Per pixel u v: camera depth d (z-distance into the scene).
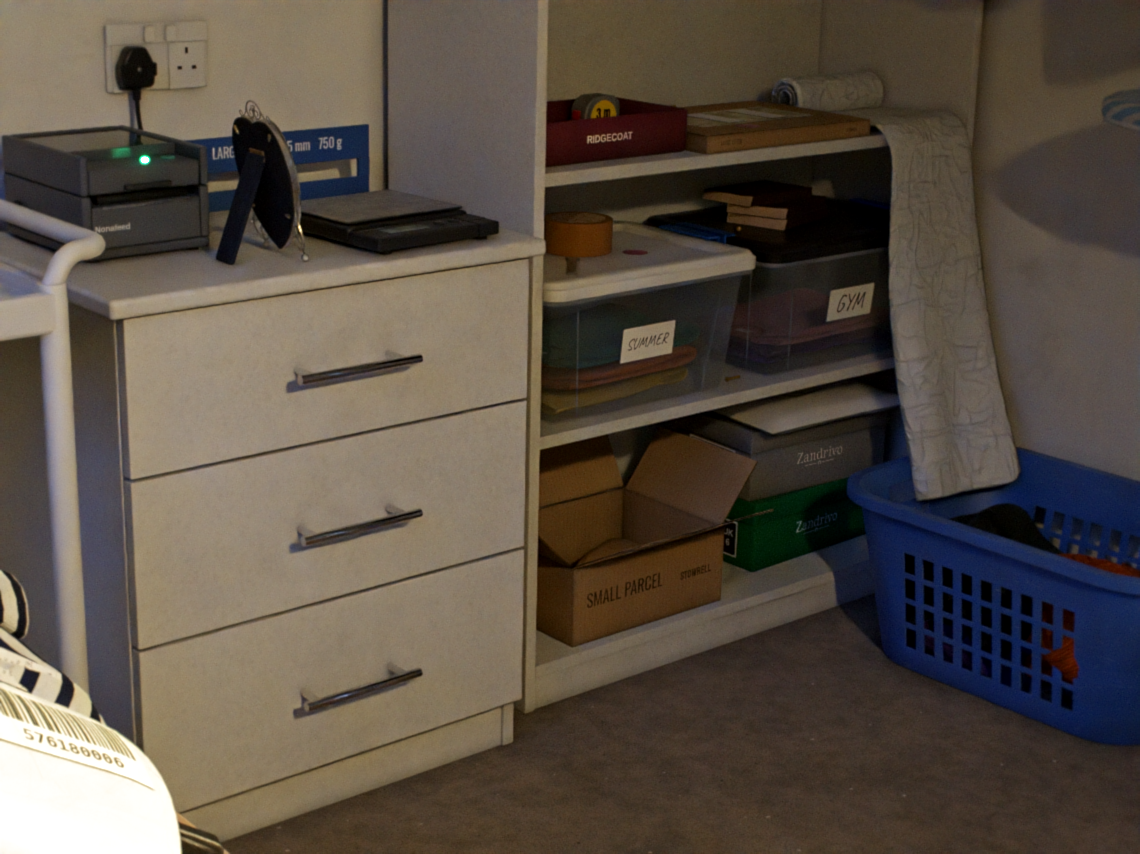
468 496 2.411
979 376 2.999
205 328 2.103
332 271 2.183
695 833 2.365
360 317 2.236
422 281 2.282
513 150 2.482
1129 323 2.881
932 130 2.945
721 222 3.027
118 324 2.046
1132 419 2.906
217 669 2.223
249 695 2.262
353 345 2.239
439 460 2.366
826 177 3.251
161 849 0.333
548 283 2.544
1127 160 2.835
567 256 2.747
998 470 2.984
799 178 3.258
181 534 2.147
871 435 3.147
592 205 2.967
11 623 1.133
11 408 2.302
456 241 2.350
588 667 2.746
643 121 2.621
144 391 2.072
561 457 2.991
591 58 2.895
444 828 2.363
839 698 2.752
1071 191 2.920
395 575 2.364
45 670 0.965
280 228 2.222
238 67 2.538
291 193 2.169
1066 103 2.900
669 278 2.663
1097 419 2.956
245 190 2.195
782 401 3.024
